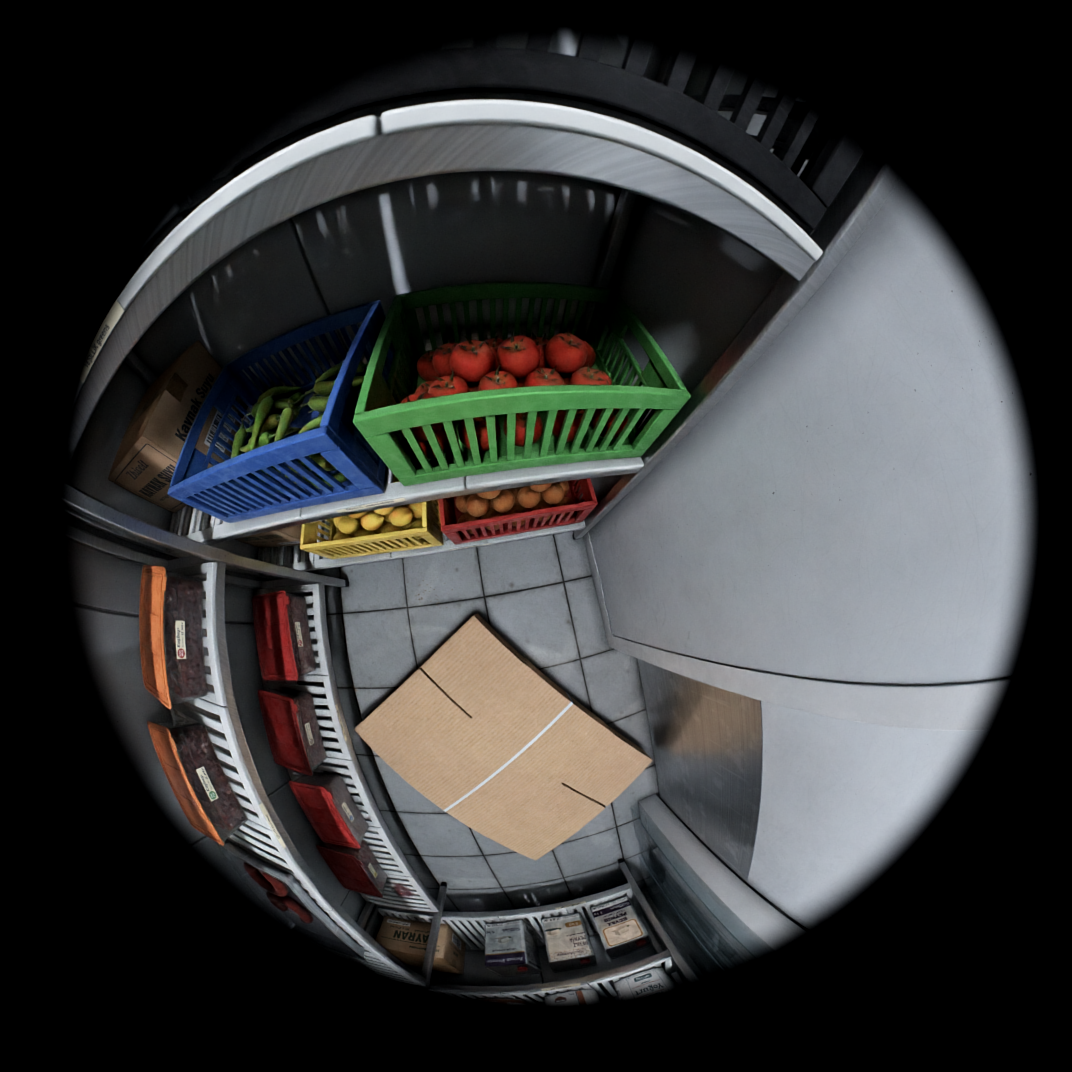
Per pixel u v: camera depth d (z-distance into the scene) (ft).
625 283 1.343
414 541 2.102
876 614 0.372
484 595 2.922
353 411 0.846
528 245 1.142
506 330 1.384
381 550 2.175
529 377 1.132
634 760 2.145
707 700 1.553
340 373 0.734
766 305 0.484
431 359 1.269
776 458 0.755
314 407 1.025
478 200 0.778
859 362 0.338
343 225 0.614
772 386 0.689
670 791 1.905
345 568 2.723
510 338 1.065
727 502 1.054
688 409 1.011
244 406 1.148
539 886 1.380
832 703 0.452
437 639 2.664
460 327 1.671
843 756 0.403
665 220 0.775
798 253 0.258
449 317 1.556
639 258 1.110
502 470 1.252
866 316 0.249
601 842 1.843
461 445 1.273
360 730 1.840
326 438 0.669
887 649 0.306
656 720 2.351
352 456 0.840
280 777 0.993
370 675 2.357
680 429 1.107
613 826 1.972
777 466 0.757
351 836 0.855
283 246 0.501
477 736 2.079
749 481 0.909
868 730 0.344
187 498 0.524
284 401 1.051
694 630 1.367
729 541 1.068
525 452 1.158
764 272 0.502
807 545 0.661
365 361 1.579
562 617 2.961
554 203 0.869
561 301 1.626
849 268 0.212
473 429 0.916
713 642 1.197
